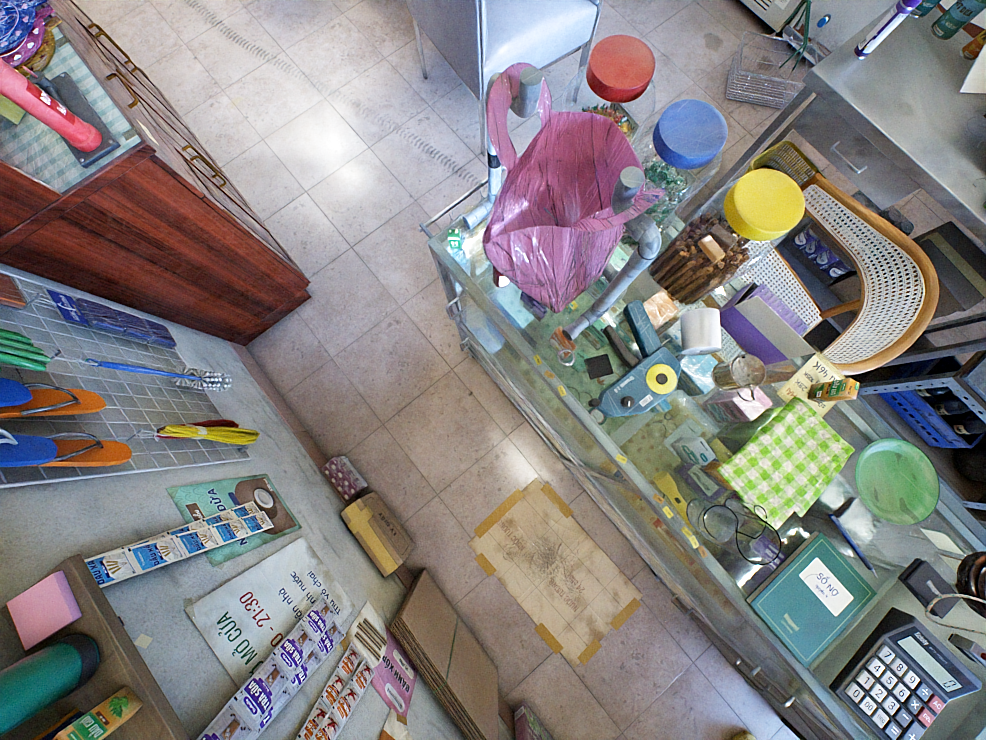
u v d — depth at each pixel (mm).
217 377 1057
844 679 564
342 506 1378
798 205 472
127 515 667
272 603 801
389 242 1699
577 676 1399
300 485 1232
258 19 1913
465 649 1282
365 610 1059
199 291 1224
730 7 1925
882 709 554
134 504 693
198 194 977
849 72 957
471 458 1536
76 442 637
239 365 1460
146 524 686
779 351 605
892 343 879
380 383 1589
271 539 936
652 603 1442
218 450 1003
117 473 693
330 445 1545
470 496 1510
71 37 888
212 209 1032
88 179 794
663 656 1410
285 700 670
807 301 1218
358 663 894
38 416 652
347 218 1720
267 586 822
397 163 1768
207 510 828
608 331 641
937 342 1618
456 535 1485
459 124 1804
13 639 442
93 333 906
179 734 432
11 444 534
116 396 833
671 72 1855
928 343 1535
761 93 1835
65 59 847
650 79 508
